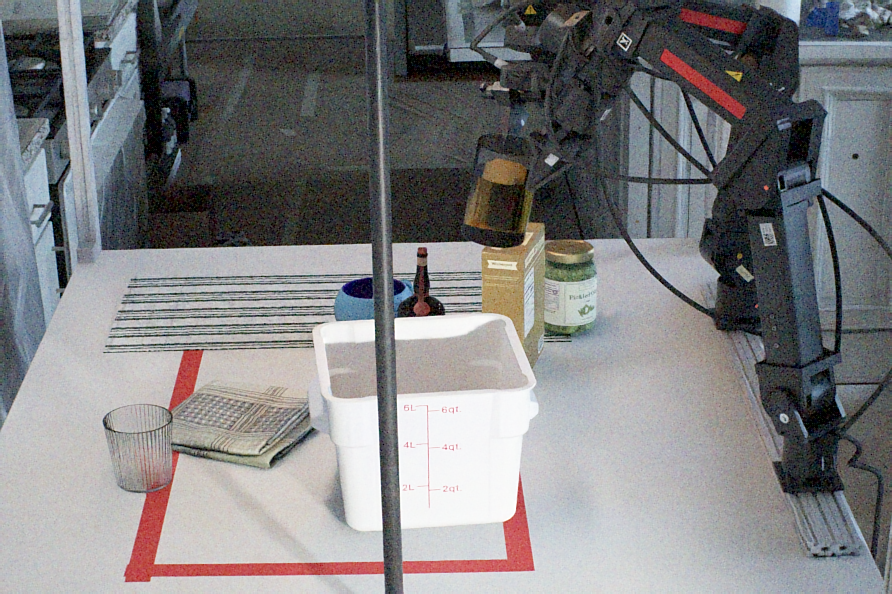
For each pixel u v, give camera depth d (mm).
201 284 2696
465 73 7186
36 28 4231
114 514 2037
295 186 5863
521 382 1963
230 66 7347
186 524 2015
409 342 2107
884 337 4348
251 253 2823
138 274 2745
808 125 1949
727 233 2401
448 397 1917
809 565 1913
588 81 2054
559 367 2404
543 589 1878
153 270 2760
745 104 1917
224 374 2396
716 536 1976
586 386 2347
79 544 1973
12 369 2857
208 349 2471
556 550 1954
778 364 2000
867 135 4127
